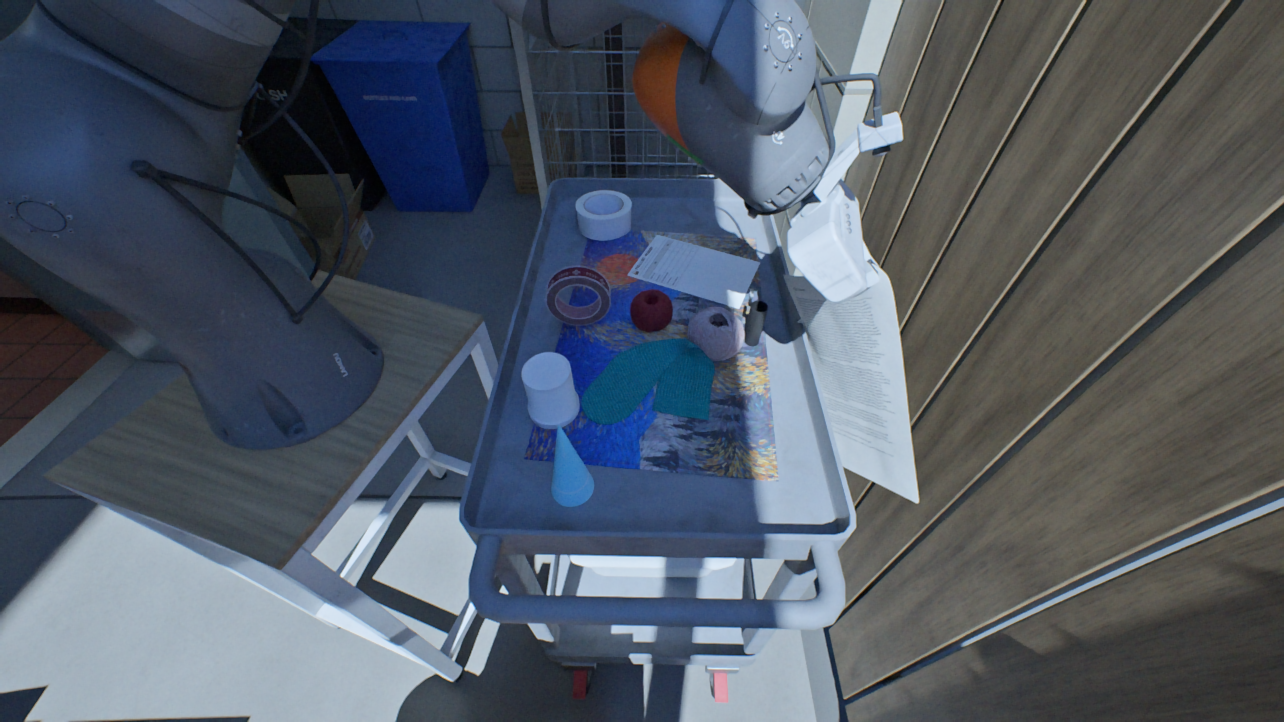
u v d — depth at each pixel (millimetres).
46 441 1621
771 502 624
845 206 549
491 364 953
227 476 670
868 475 701
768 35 389
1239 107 388
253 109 567
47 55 455
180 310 543
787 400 731
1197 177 411
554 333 823
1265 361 368
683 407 715
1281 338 360
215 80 467
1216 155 400
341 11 2306
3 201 428
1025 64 590
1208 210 403
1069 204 525
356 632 1122
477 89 2535
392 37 2136
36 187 428
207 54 433
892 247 897
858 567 1023
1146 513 444
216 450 696
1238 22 393
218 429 690
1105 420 480
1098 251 489
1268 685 371
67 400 1726
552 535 551
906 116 854
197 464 682
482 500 624
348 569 1214
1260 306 371
